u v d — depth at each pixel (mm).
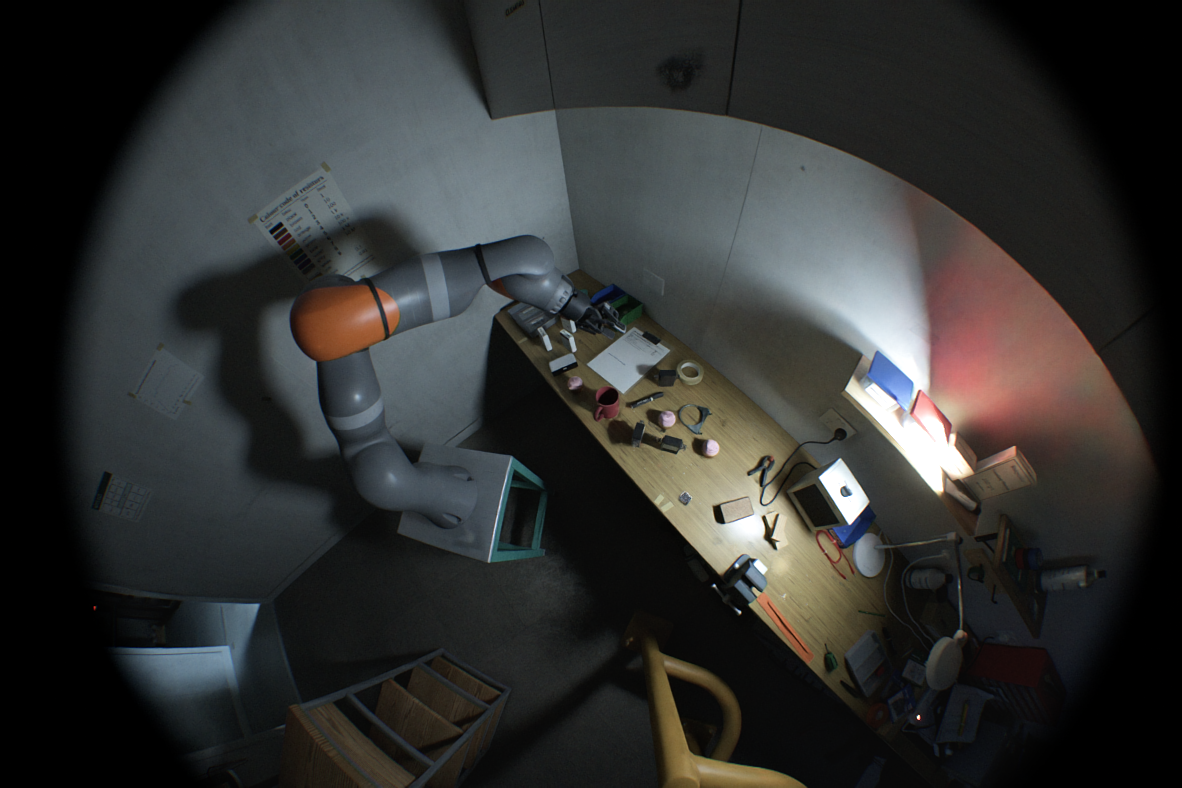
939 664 192
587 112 639
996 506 285
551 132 783
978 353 262
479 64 438
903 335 398
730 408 962
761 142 392
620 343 1134
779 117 199
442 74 412
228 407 499
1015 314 171
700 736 811
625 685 1019
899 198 261
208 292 296
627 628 1159
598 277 1348
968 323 260
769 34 122
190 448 380
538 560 1379
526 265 459
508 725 882
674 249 830
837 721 716
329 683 822
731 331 864
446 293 404
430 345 1144
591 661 1094
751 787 211
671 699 517
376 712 562
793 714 810
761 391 909
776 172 419
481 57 410
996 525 287
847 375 579
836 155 301
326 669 873
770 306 675
